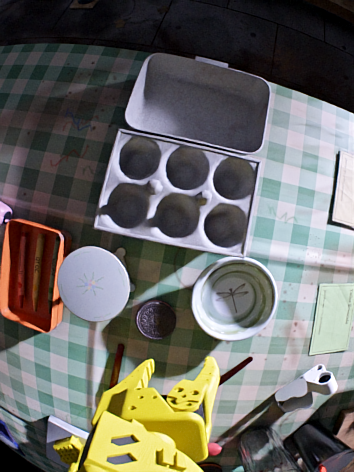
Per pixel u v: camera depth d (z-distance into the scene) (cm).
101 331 24.8
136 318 24.6
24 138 24.8
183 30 106.7
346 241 31.7
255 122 29.6
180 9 107.7
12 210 23.8
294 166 31.1
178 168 27.9
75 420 22.2
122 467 6.1
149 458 7.4
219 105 29.7
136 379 15.4
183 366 26.2
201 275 25.4
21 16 88.8
